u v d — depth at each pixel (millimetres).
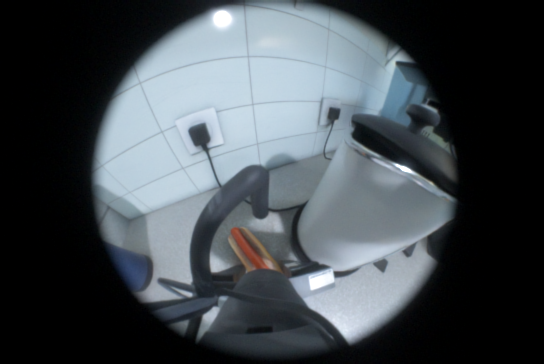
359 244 69
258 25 92
